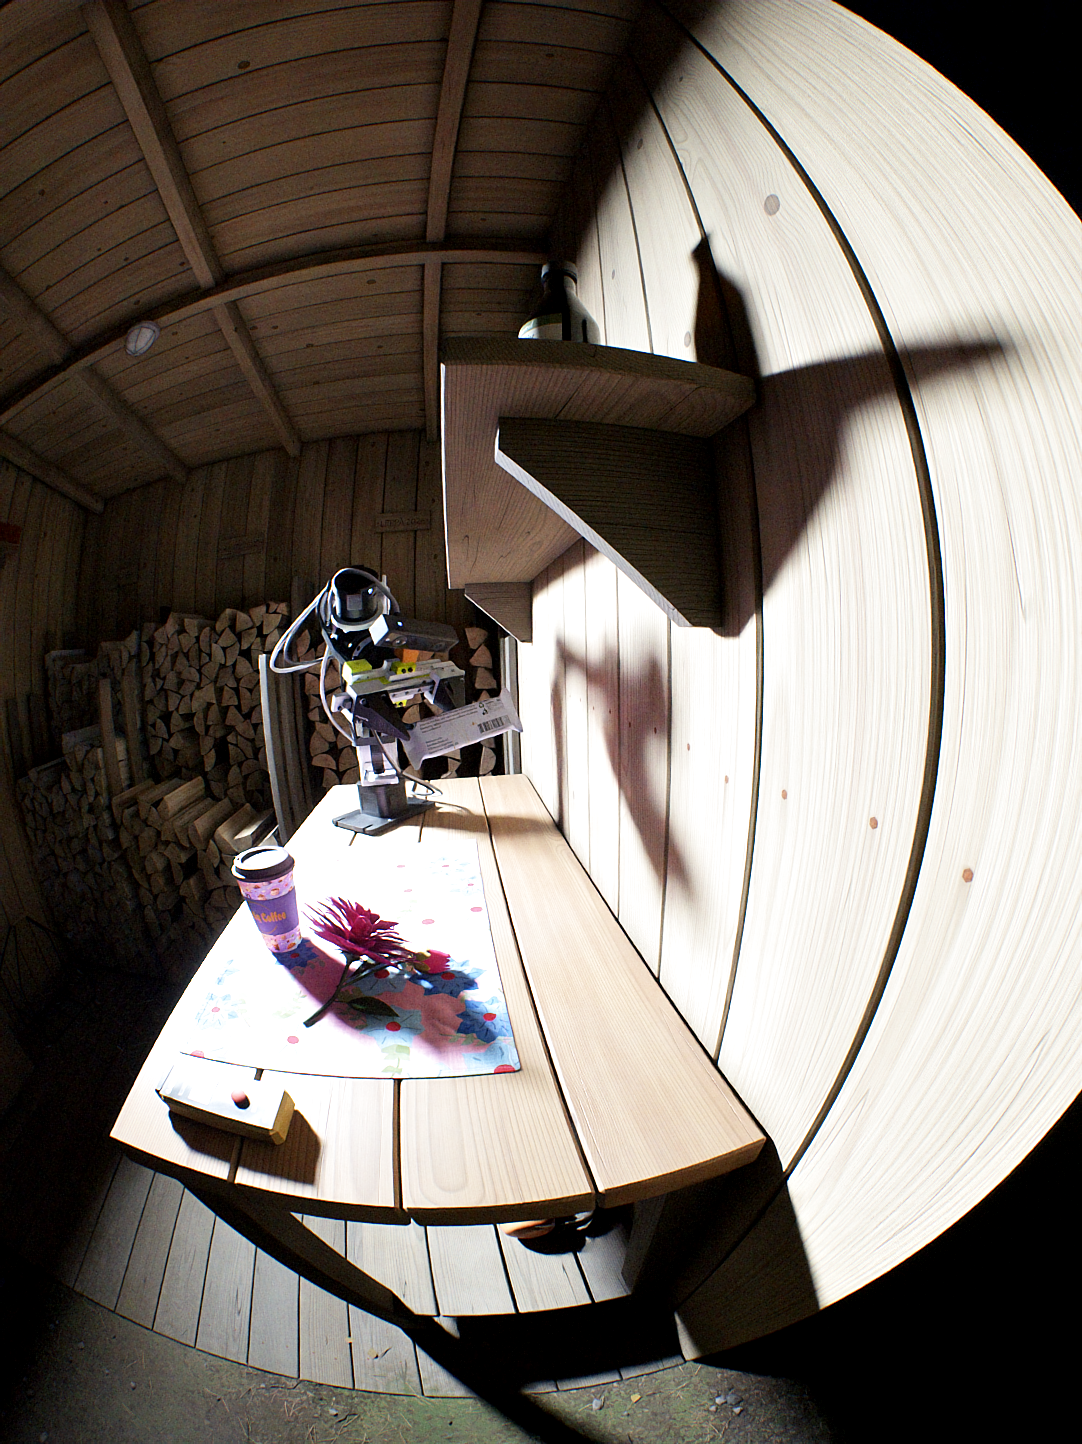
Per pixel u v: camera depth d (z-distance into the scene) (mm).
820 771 239
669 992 445
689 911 402
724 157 148
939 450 131
